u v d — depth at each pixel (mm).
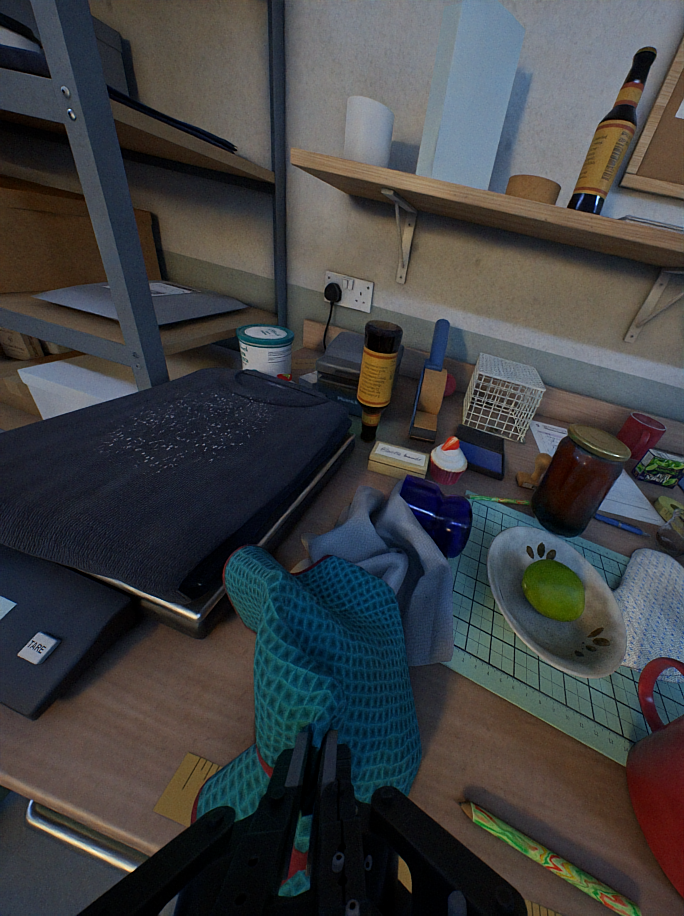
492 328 777
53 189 768
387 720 190
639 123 560
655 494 601
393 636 238
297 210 752
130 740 199
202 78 673
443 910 79
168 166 758
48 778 180
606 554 429
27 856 569
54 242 647
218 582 254
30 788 176
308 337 876
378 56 595
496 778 219
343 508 388
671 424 766
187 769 193
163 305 612
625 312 698
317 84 635
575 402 793
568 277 691
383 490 449
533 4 524
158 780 188
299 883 136
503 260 704
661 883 195
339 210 731
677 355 714
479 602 328
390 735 189
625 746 248
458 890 78
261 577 184
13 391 749
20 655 202
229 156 568
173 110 713
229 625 265
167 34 652
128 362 531
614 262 661
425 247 727
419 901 83
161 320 592
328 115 654
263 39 621
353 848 82
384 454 472
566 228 475
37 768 182
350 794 105
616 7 506
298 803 107
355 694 180
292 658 152
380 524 314
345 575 258
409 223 700
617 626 288
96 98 371
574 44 534
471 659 279
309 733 137
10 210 576
